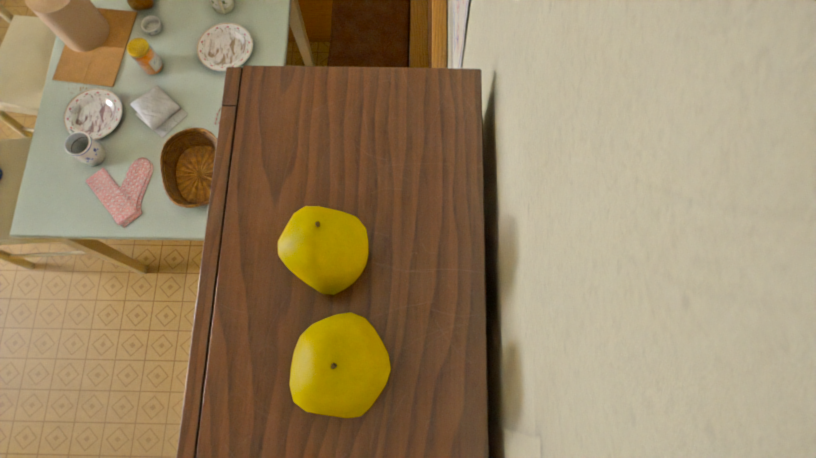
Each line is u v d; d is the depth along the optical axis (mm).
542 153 378
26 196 1750
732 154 147
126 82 1868
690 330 169
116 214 1725
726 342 149
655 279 195
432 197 585
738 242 144
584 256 279
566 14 320
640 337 207
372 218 578
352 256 497
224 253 567
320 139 604
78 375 2319
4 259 2273
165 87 1863
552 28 354
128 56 1897
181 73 1879
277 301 553
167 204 1744
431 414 523
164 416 2274
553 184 346
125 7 1954
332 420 521
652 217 198
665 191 188
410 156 598
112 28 1924
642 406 204
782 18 127
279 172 593
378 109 614
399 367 535
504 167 549
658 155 194
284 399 526
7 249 2473
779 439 126
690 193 170
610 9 245
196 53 1901
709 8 160
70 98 1850
